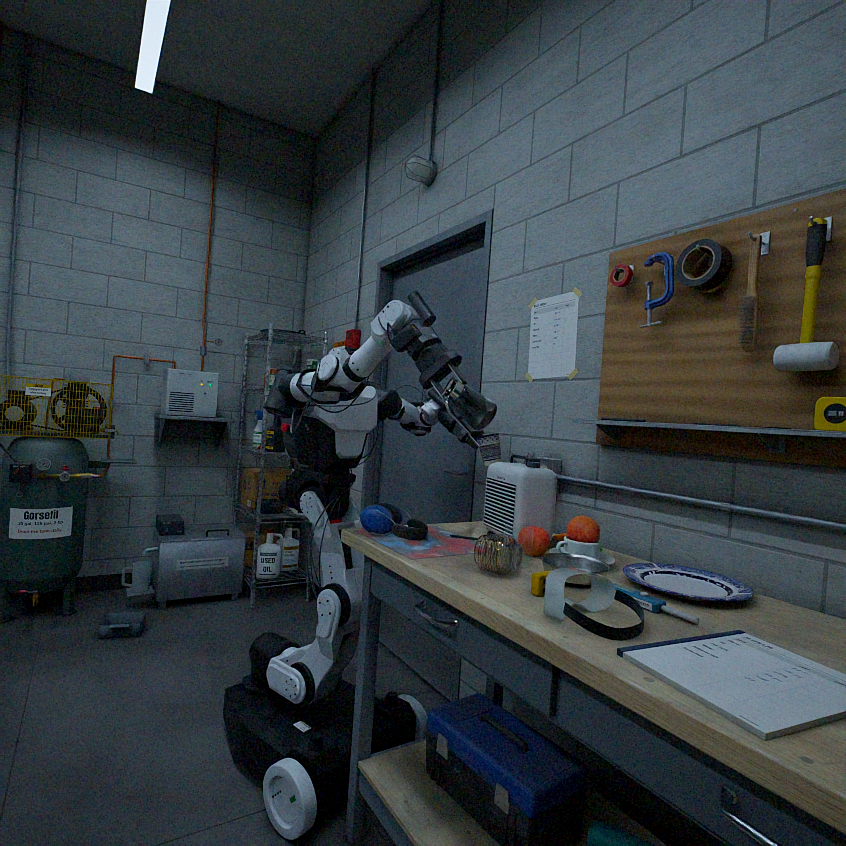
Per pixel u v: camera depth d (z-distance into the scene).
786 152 1.207
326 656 1.772
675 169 1.442
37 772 1.706
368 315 3.028
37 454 2.777
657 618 0.972
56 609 3.009
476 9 2.285
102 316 3.291
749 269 1.199
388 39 2.872
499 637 1.023
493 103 2.146
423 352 1.315
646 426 1.329
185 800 1.633
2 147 2.996
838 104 1.125
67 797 1.609
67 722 1.978
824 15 1.156
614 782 1.496
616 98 1.624
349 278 3.288
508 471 1.495
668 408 1.399
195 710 2.117
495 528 1.531
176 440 3.548
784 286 1.177
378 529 1.462
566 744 1.649
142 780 1.705
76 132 3.177
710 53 1.374
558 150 1.821
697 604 1.070
